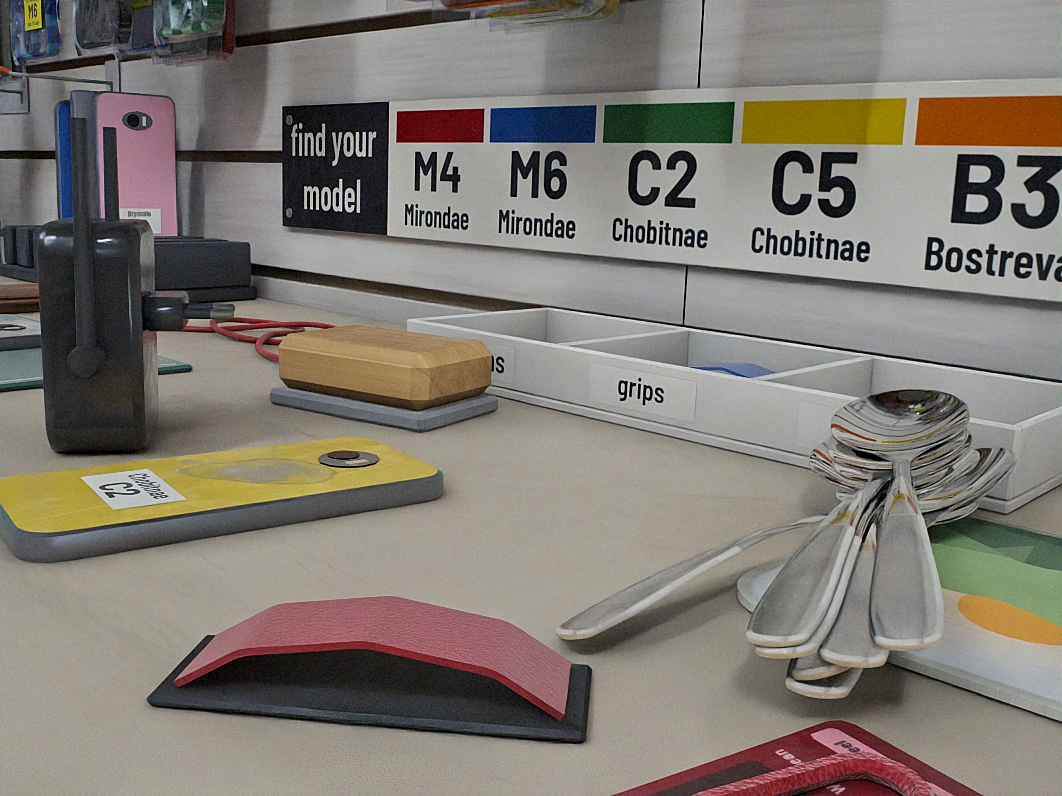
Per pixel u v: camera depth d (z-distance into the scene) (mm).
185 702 212
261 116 911
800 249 562
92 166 942
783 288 580
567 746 206
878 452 329
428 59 756
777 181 567
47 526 294
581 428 478
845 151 538
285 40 896
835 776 190
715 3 588
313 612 229
